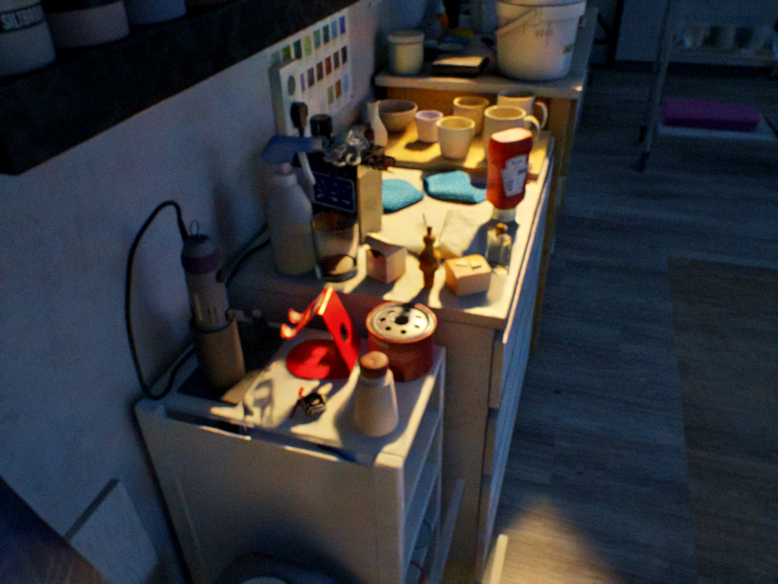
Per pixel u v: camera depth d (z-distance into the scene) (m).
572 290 2.345
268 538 0.989
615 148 3.502
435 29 1.906
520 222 1.217
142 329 0.925
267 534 0.983
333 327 0.916
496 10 1.575
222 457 0.908
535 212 1.355
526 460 1.680
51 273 0.746
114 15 0.442
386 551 0.905
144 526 1.004
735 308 2.226
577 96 1.549
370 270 1.060
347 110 1.574
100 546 0.874
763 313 2.198
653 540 1.473
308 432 0.857
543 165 1.445
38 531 0.609
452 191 1.296
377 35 1.703
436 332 1.017
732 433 1.741
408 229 1.203
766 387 1.890
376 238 1.023
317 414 0.885
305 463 0.856
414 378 0.926
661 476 1.626
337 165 1.057
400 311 0.939
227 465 0.915
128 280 0.764
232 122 1.075
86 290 0.805
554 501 1.570
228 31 0.563
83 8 0.421
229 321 0.896
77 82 0.408
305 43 1.294
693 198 2.961
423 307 0.951
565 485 1.609
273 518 0.954
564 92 1.553
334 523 0.912
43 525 0.629
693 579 1.391
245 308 1.118
